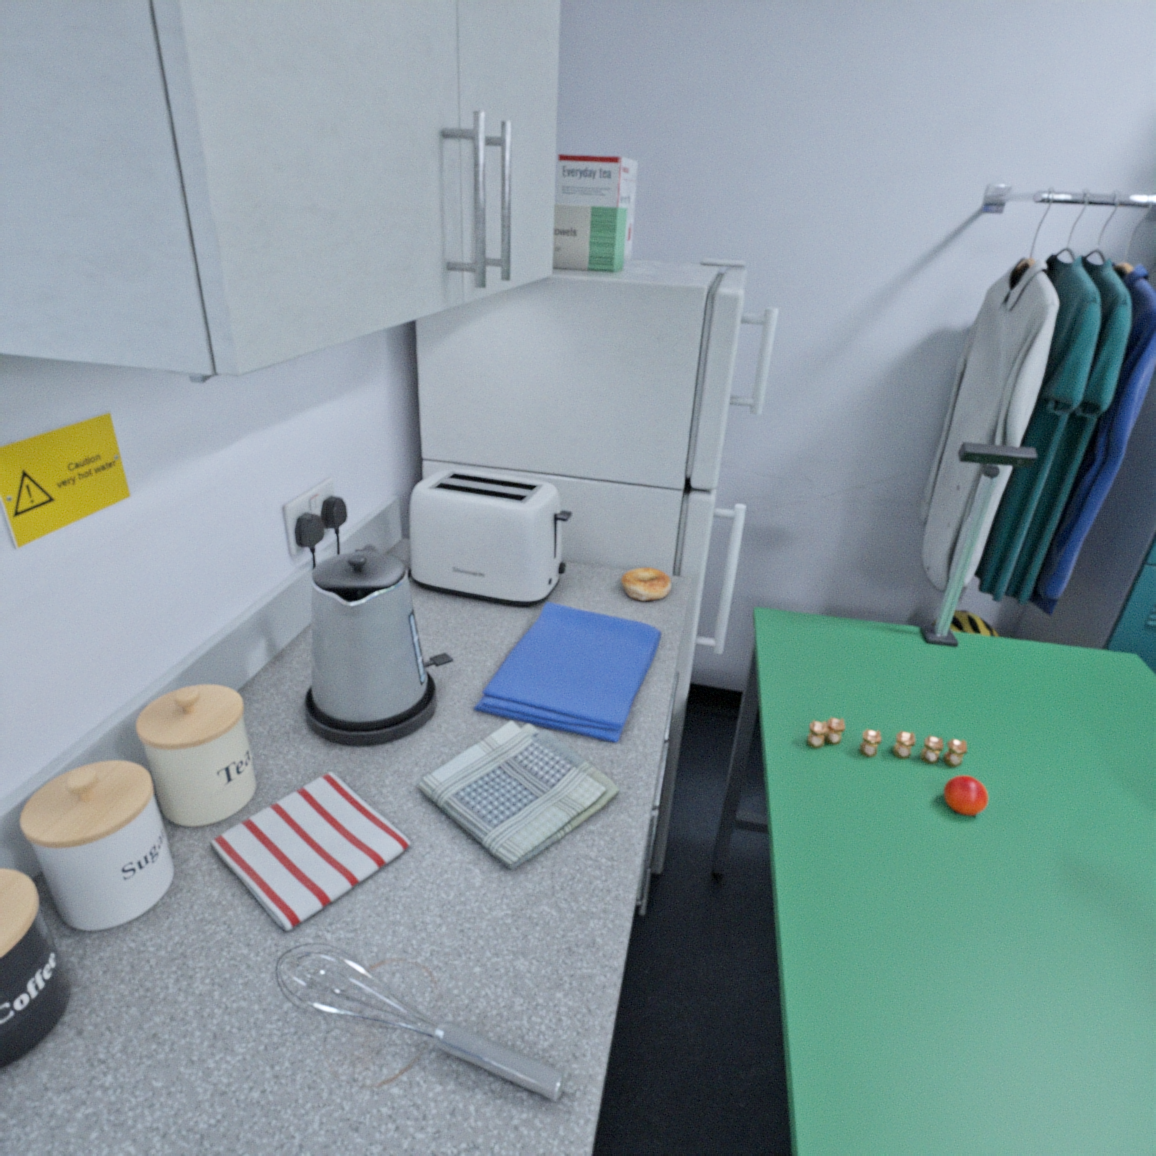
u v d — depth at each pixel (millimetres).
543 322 1336
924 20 1649
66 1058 615
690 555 1474
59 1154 554
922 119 1727
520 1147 573
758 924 1815
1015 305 1551
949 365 1942
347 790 888
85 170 459
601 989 691
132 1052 621
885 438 2057
